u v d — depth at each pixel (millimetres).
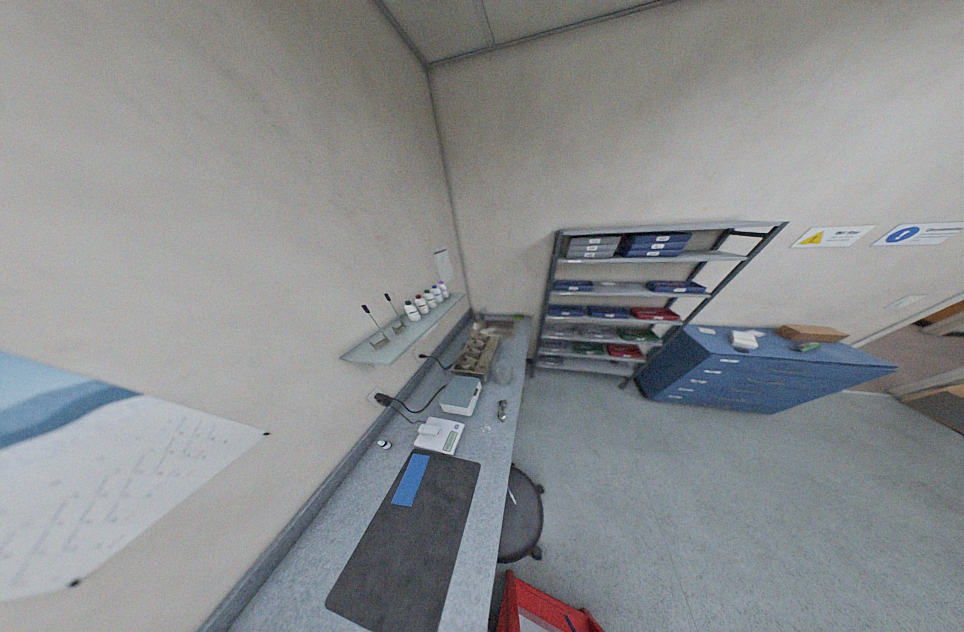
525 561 992
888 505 1098
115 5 261
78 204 256
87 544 290
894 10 590
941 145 739
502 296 1707
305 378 550
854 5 596
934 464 1252
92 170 261
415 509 618
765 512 1101
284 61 423
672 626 815
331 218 559
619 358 1637
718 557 969
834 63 667
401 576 501
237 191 384
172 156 314
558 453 1438
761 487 1199
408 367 1028
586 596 891
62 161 244
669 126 837
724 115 789
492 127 949
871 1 587
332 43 503
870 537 998
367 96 613
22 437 243
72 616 288
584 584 920
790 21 631
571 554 1004
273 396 485
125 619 330
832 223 954
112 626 319
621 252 1132
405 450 785
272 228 441
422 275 1037
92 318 273
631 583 915
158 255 314
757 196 938
